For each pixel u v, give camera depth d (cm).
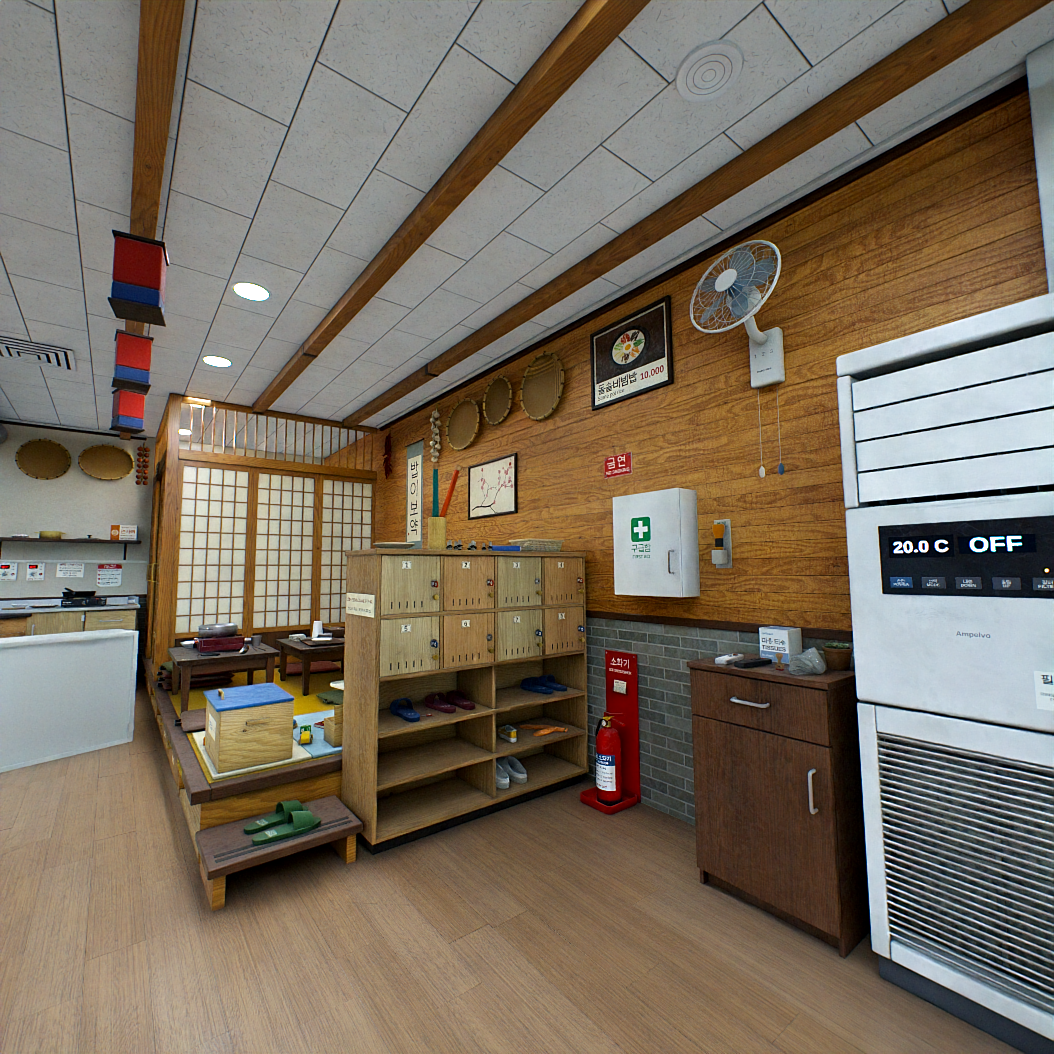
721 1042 131.0
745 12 144.3
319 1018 138.9
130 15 144.0
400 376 412.4
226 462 467.5
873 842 152.5
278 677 438.5
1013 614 131.2
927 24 147.9
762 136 185.8
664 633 260.6
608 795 259.8
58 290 283.6
